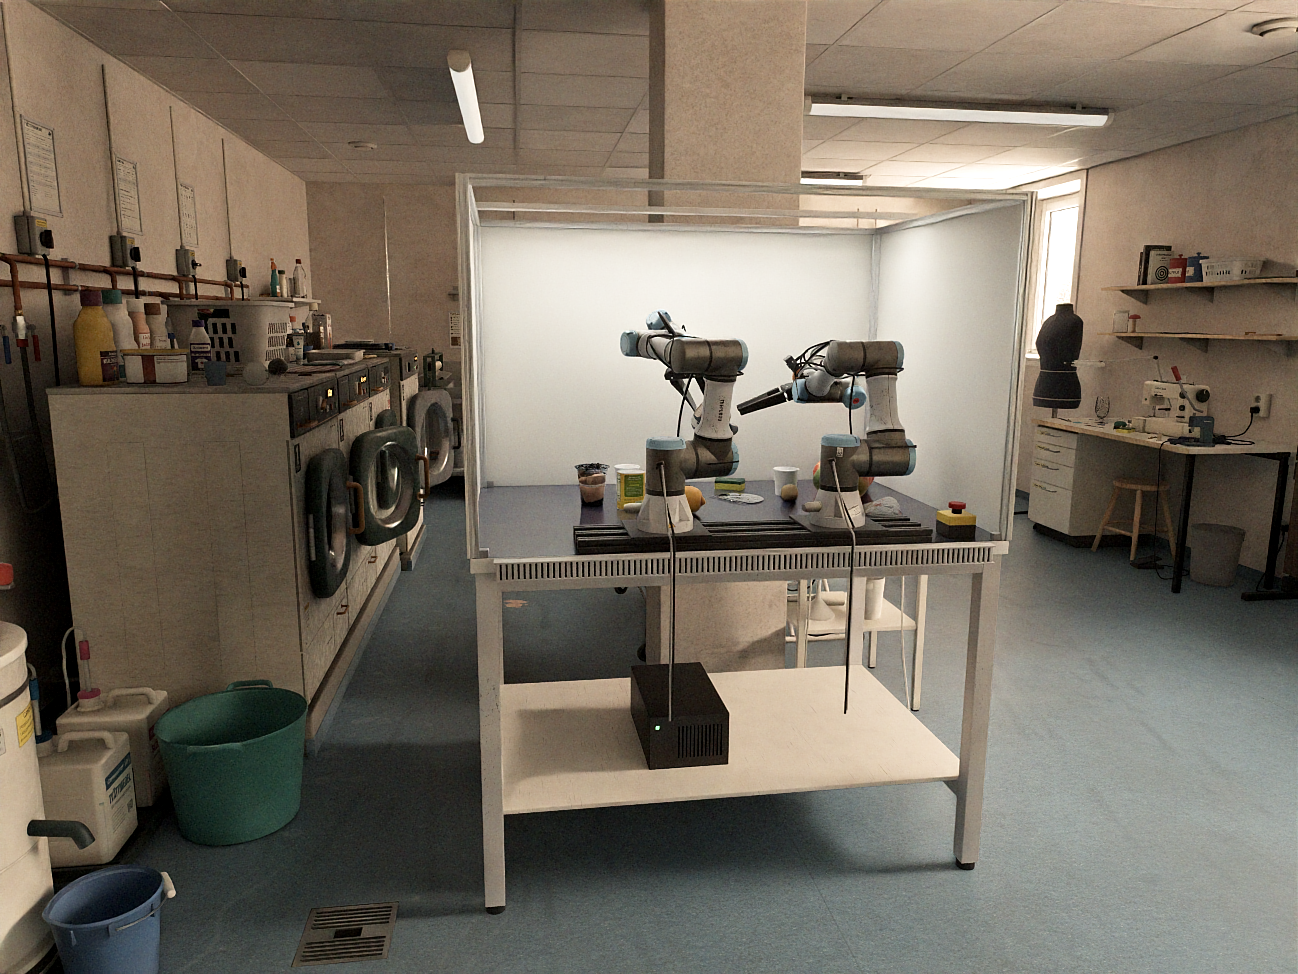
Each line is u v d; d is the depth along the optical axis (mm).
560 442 2816
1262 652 3851
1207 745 2999
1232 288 5036
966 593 4662
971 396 2311
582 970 1944
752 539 2063
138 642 2758
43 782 2219
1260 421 4864
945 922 2107
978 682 2216
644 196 7496
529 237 2694
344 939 2038
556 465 2826
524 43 3522
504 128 5084
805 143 5470
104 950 1802
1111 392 6081
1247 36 3382
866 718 2636
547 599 4520
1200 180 5255
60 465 2639
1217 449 4550
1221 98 4315
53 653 3158
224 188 5125
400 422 4872
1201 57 3652
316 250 7207
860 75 3951
